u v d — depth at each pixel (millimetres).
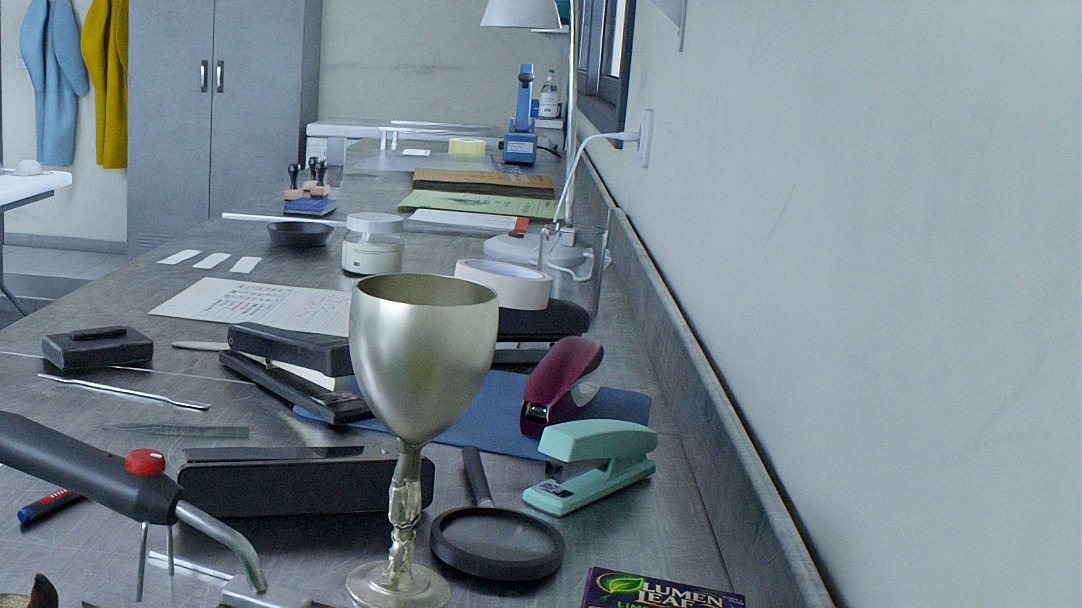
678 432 850
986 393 335
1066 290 282
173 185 5301
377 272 1412
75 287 4437
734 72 851
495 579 612
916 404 401
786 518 532
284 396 924
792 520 562
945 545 354
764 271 696
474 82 5066
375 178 2467
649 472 754
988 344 337
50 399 926
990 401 331
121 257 5933
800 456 563
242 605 543
